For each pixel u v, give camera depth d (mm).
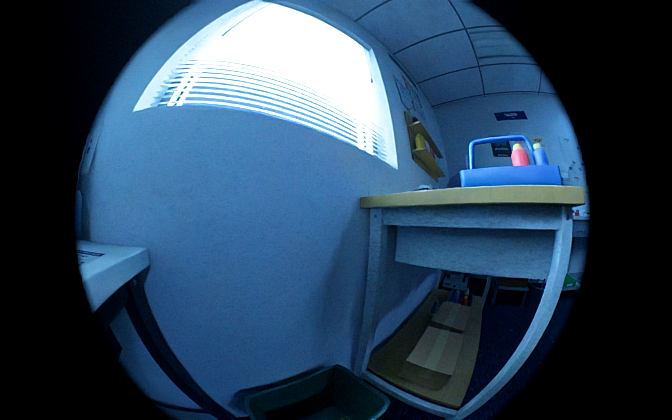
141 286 89
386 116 601
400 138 626
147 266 102
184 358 106
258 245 258
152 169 116
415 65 946
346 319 404
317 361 334
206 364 139
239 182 233
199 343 149
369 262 420
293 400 212
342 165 385
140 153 88
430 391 191
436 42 476
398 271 598
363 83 534
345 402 255
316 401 257
